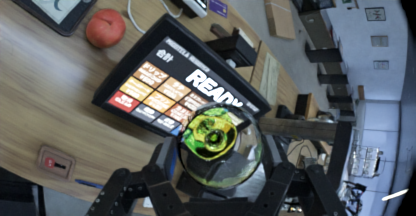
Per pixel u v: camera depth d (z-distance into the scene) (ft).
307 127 2.077
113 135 1.520
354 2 8.521
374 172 12.654
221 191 1.720
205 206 0.324
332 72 13.830
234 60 1.821
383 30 8.604
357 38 10.902
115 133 1.530
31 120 1.125
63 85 1.271
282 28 8.445
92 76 1.404
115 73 0.947
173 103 1.137
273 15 7.958
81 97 1.359
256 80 2.613
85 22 1.334
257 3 7.784
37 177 1.134
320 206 0.281
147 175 0.404
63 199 3.666
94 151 1.425
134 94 1.058
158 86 1.043
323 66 13.754
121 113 1.150
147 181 0.387
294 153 3.539
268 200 0.295
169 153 0.484
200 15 1.663
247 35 2.486
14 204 2.200
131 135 1.613
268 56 2.782
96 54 1.411
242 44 1.719
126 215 0.374
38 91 1.155
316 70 12.481
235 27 2.310
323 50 10.009
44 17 1.116
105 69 1.463
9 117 1.014
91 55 1.388
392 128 12.859
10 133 1.017
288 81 3.222
